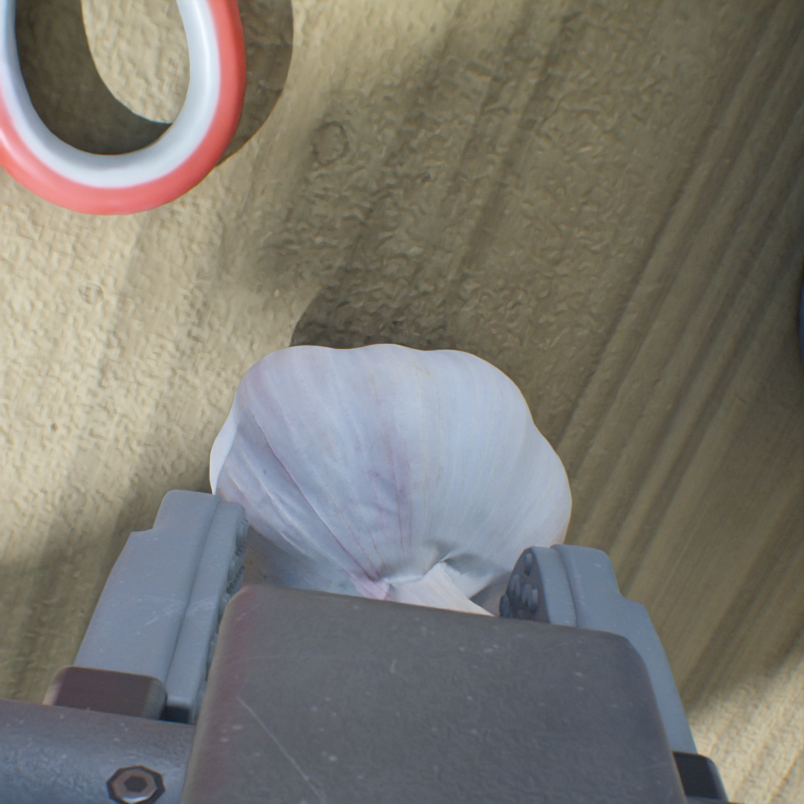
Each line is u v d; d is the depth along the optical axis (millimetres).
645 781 73
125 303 185
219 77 163
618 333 212
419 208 191
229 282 188
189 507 149
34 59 166
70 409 190
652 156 198
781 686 264
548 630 86
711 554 241
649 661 132
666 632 247
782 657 260
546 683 81
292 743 72
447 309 200
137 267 183
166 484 200
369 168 186
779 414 230
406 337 201
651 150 198
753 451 232
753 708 264
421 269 196
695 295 213
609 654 84
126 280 183
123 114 172
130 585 132
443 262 196
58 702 112
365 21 176
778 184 207
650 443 224
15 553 198
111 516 200
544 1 182
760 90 198
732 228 209
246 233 185
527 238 199
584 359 212
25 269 178
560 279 204
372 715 75
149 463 198
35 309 181
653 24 188
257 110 177
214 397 196
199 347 191
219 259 186
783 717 268
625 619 139
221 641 82
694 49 192
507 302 203
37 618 205
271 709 75
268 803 68
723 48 193
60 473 194
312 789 69
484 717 77
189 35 163
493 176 192
